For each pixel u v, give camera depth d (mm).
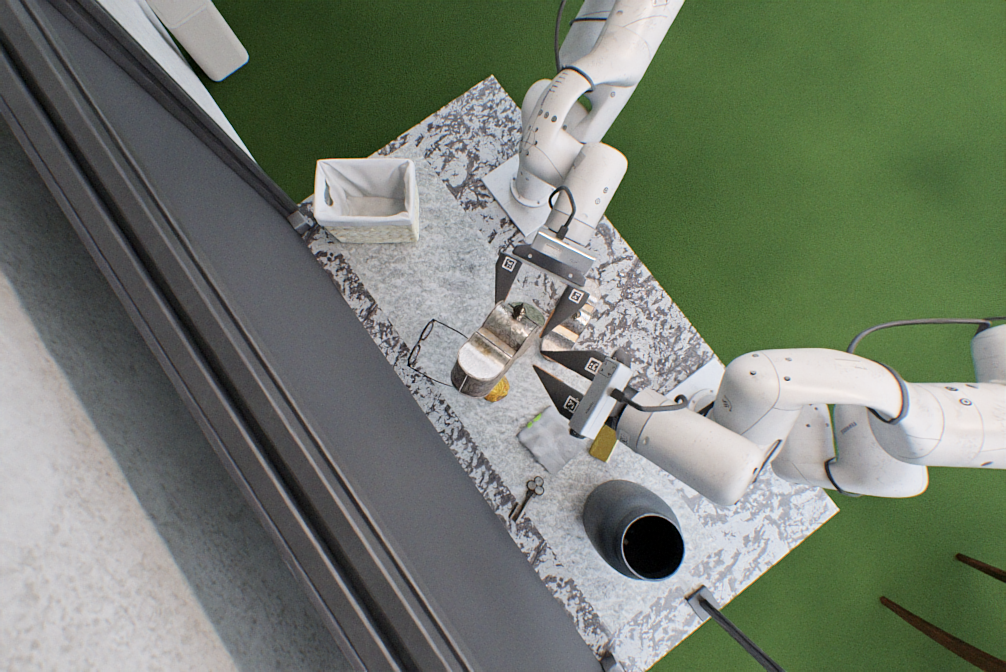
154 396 362
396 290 1010
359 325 942
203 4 1676
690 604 914
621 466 961
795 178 1893
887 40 1981
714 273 1837
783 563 1688
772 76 1956
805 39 1980
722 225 1864
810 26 1989
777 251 1850
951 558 1693
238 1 1993
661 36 518
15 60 270
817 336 1803
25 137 254
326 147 1903
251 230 610
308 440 242
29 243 343
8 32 262
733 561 937
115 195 249
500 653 407
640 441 423
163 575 267
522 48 1969
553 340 939
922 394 364
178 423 367
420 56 1961
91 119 261
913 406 345
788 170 1898
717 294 1825
